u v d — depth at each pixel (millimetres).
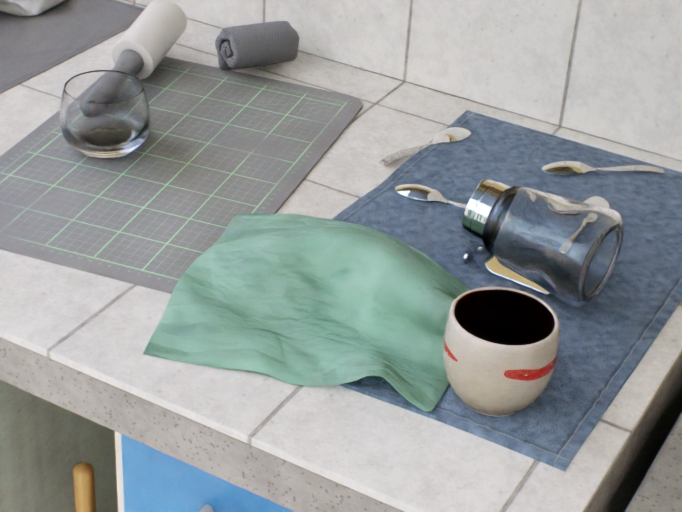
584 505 984
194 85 1541
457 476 1003
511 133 1481
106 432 1687
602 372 1117
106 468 1716
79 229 1263
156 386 1074
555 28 1458
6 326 1131
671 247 1293
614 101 1462
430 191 1342
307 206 1329
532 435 1042
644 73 1429
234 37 1535
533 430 1048
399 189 1352
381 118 1503
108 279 1200
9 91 1508
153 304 1171
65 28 1663
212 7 1683
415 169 1398
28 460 1551
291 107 1507
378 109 1522
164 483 1305
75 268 1210
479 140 1462
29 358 1127
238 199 1327
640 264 1264
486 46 1511
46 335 1124
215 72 1574
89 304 1165
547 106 1506
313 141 1441
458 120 1500
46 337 1121
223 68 1573
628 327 1175
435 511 970
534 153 1443
